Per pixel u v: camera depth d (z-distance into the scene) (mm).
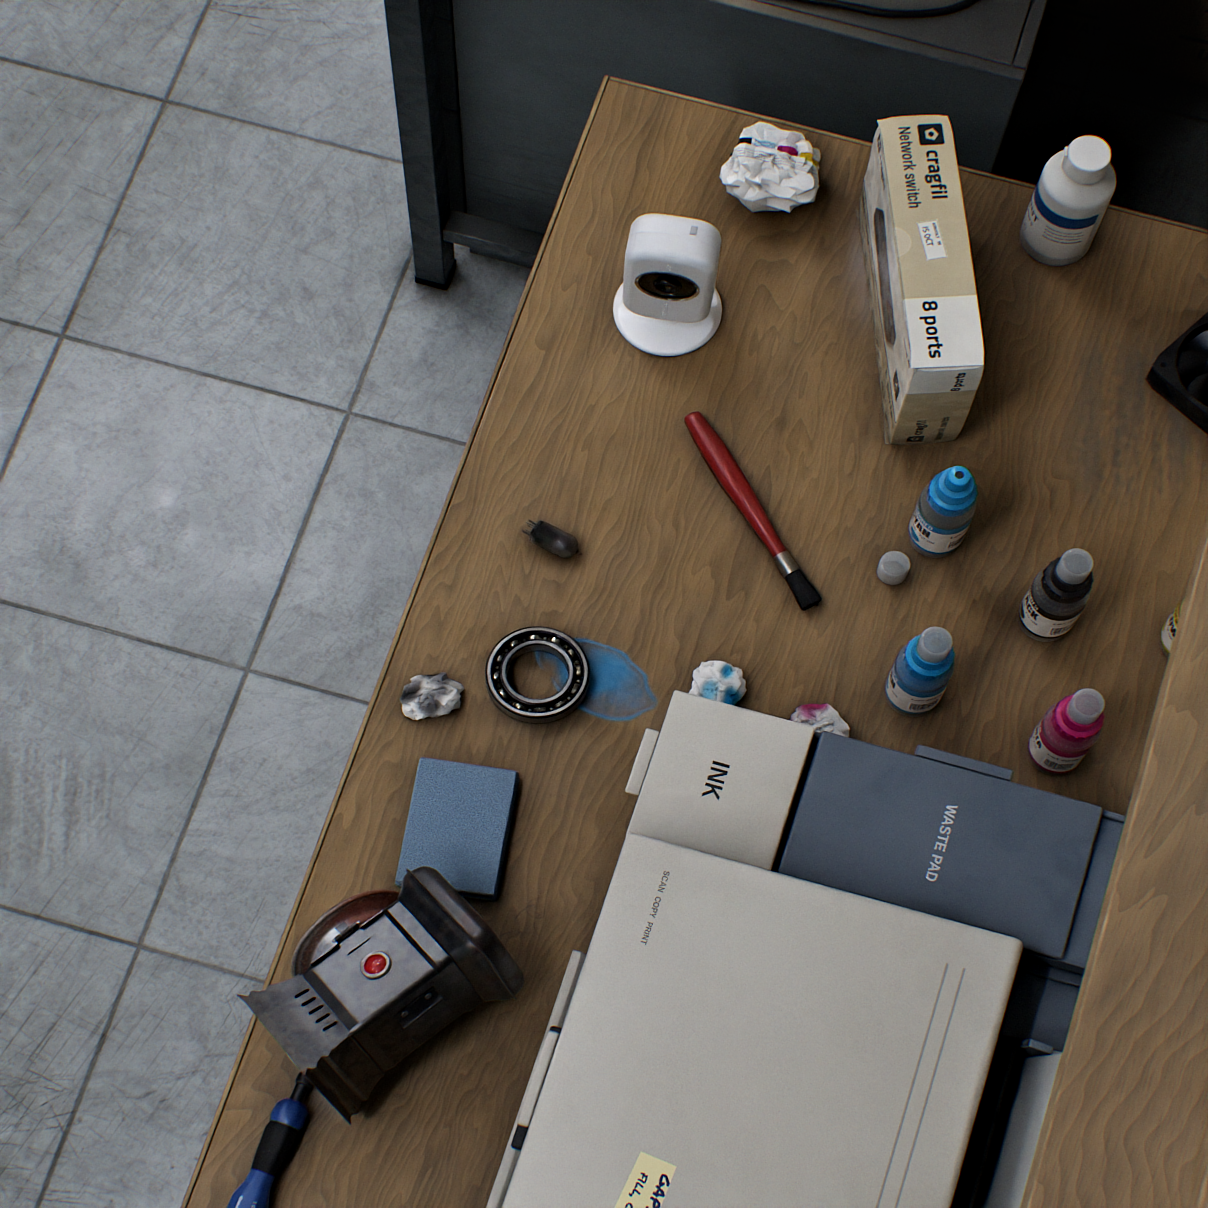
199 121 2766
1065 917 1593
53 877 2493
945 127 1766
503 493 1816
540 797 1744
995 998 1540
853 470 1826
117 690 2556
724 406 1841
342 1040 1592
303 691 2558
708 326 1853
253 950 2473
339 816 1738
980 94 2152
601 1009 1537
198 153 2753
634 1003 1538
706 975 1544
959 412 1778
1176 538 1814
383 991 1605
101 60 2789
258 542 2609
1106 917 1073
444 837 1718
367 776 1747
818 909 1557
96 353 2675
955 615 1792
